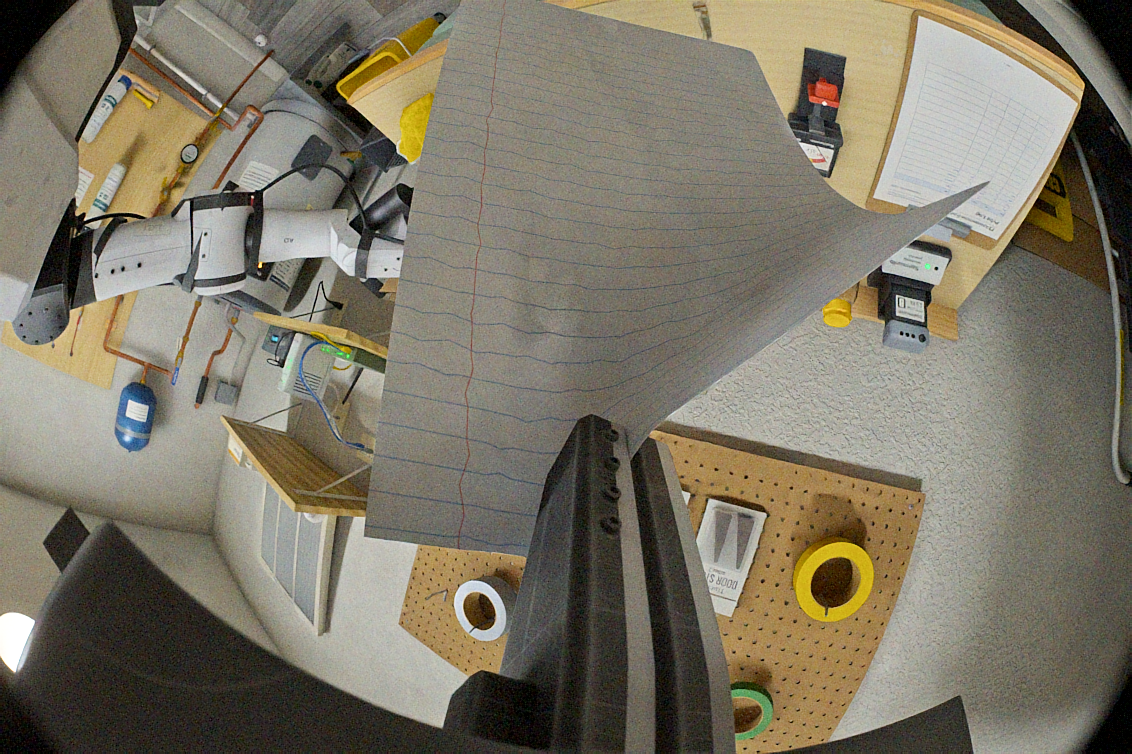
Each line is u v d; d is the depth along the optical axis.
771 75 0.289
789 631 0.472
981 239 0.307
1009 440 0.379
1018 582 0.293
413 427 0.077
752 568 0.531
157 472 1.181
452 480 0.077
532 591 0.054
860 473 0.513
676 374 0.085
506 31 0.113
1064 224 0.298
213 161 1.147
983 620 0.313
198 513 1.393
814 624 0.458
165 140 0.865
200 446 1.405
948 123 0.207
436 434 0.079
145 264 0.258
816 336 0.602
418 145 0.575
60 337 0.632
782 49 0.252
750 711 0.464
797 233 0.103
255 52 1.048
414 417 0.077
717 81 0.137
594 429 0.071
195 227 0.302
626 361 0.104
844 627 0.433
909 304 0.433
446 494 0.075
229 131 1.154
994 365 0.421
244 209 0.345
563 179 0.113
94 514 0.817
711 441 0.639
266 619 1.067
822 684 0.414
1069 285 0.316
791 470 0.548
